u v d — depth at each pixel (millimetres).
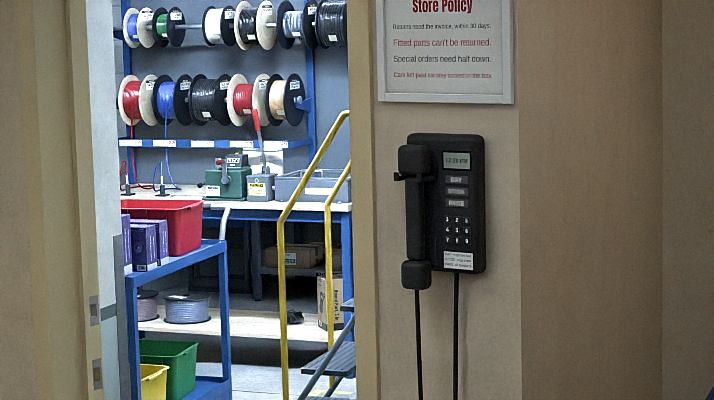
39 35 3352
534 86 2742
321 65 7931
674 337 3507
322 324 7725
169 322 7959
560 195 2897
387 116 2856
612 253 3179
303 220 7469
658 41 3404
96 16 4093
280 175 7870
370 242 2898
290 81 7749
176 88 7930
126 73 8317
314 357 7953
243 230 9694
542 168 2783
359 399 2957
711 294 3463
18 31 3383
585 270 3037
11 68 3410
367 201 2891
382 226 2893
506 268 2751
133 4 8278
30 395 3504
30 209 3412
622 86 3195
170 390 6316
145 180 8390
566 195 2926
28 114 3379
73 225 3469
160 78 8021
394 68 2825
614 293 3201
